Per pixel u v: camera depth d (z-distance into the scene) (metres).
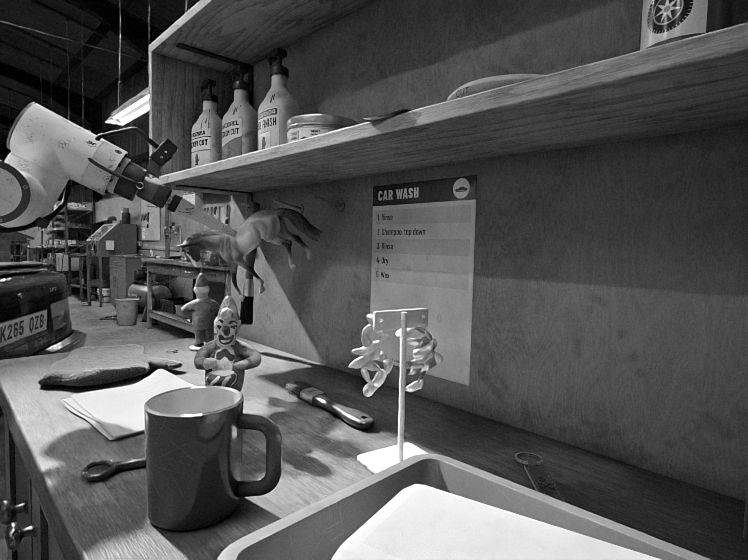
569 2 0.552
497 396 0.637
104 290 8.551
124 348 0.934
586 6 0.538
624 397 0.519
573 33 0.550
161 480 0.371
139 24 6.973
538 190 0.586
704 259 0.462
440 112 0.450
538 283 0.590
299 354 0.979
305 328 0.961
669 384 0.487
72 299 9.004
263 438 0.559
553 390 0.579
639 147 0.502
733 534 0.389
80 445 0.528
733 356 0.448
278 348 1.038
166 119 1.048
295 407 0.668
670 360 0.486
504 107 0.403
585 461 0.518
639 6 0.499
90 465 0.467
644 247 0.501
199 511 0.374
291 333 0.999
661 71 0.316
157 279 6.693
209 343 0.580
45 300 2.636
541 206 0.584
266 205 1.060
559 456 0.529
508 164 0.616
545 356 0.585
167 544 0.358
